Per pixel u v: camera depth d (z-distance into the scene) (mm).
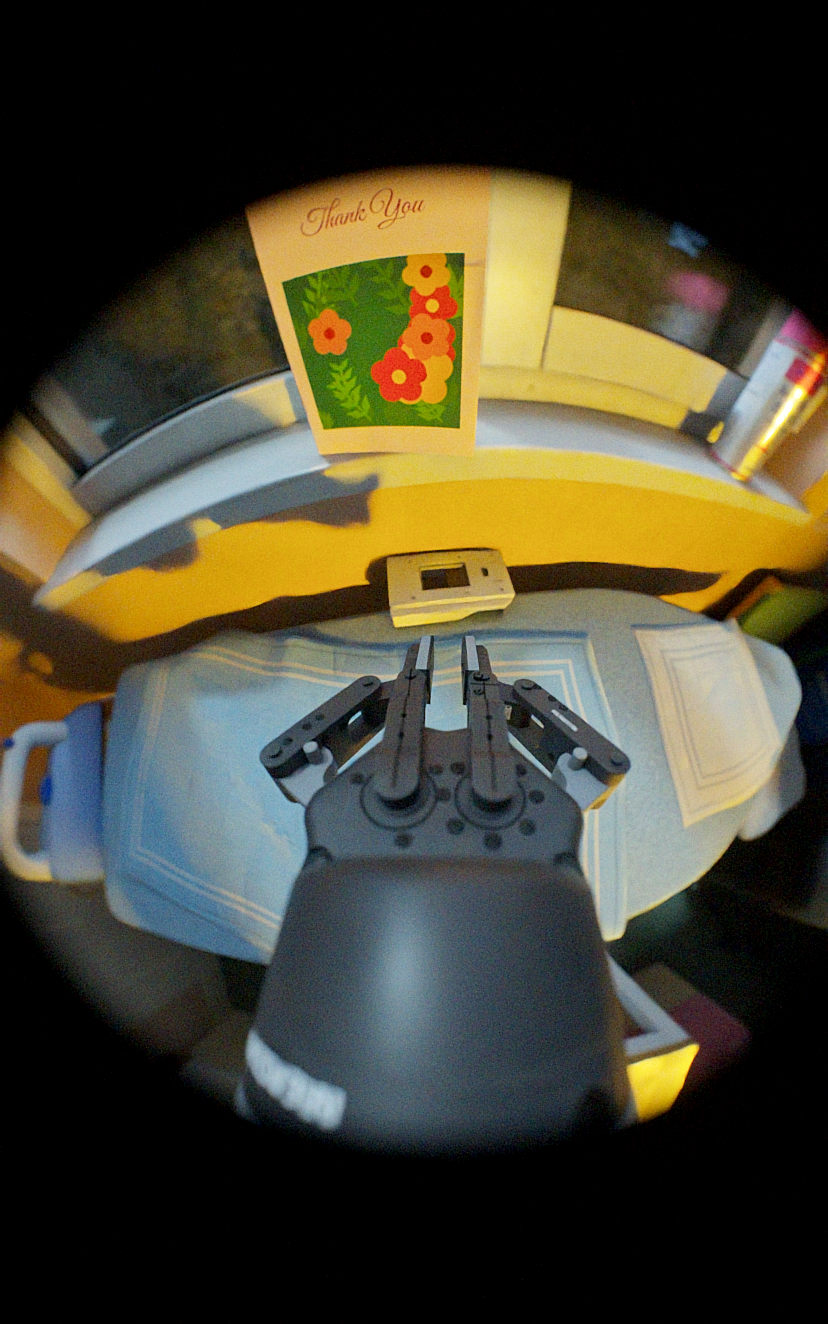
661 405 203
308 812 67
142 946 391
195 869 187
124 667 365
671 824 210
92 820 183
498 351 157
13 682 257
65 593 152
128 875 169
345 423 146
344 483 176
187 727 246
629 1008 195
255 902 182
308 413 138
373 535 264
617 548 328
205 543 212
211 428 174
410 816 68
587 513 268
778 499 194
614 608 305
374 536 266
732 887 497
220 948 156
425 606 274
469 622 296
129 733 239
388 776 70
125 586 214
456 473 185
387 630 292
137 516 164
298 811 218
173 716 250
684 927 708
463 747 90
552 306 121
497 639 286
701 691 263
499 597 281
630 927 748
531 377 192
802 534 277
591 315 120
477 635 288
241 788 222
